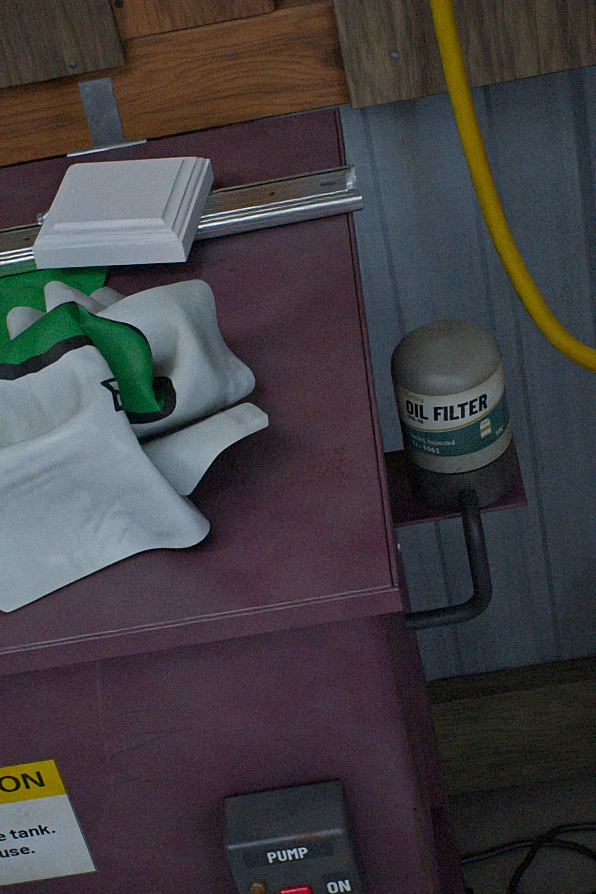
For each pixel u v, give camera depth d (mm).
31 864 1107
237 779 1070
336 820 1046
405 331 1682
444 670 1951
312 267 1215
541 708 1932
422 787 1160
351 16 1431
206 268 1236
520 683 1927
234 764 1063
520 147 1572
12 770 1057
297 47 1465
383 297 1662
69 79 1473
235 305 1196
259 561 1003
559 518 1826
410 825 1103
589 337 1695
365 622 1001
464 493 1282
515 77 1469
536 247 1634
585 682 1914
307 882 1065
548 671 1933
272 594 982
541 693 1919
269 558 1004
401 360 1257
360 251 1628
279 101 1493
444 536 1834
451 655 1938
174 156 1359
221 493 1053
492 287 1661
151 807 1082
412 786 1089
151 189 1246
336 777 1073
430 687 1945
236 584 993
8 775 1059
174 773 1065
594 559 1861
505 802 1997
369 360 1126
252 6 1443
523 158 1579
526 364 1711
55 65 1450
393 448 1764
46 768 1057
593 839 1939
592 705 1933
